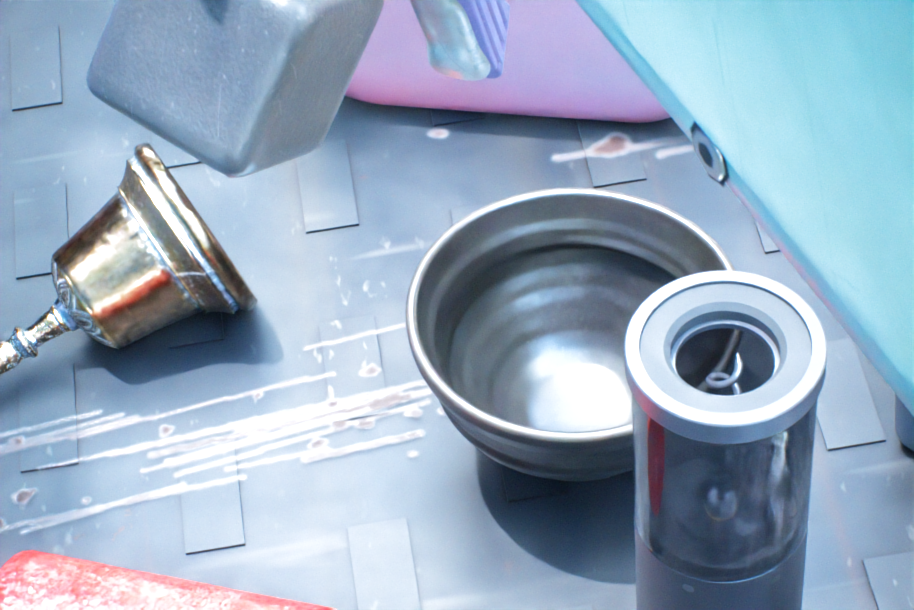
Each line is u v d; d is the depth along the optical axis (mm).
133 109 263
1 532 841
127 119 979
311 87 264
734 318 606
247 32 255
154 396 878
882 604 789
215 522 835
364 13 267
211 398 875
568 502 830
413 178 942
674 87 134
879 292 120
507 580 810
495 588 808
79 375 888
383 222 927
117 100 263
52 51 1009
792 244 131
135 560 828
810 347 591
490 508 831
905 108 108
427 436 854
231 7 255
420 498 836
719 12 123
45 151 970
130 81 262
